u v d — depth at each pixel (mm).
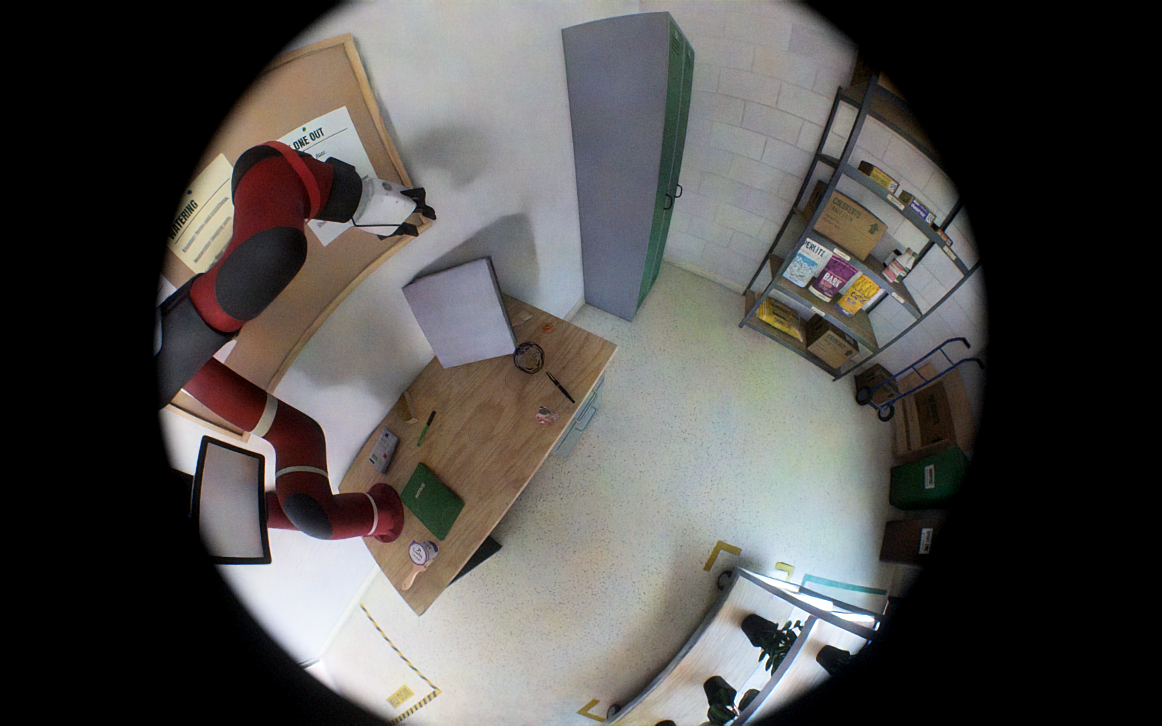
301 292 276
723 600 489
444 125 368
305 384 343
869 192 417
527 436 576
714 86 625
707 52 447
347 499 318
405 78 197
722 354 1443
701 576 695
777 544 672
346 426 494
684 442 1154
